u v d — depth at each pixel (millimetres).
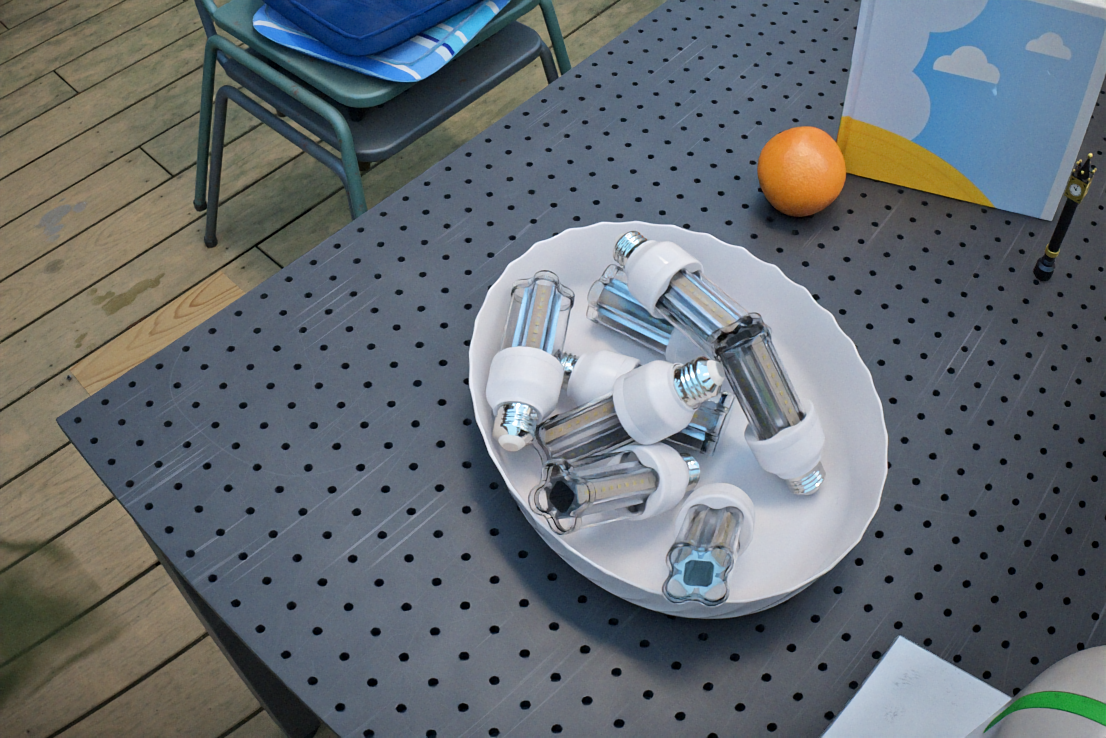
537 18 2458
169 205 2011
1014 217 767
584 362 652
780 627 516
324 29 1367
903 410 634
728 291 709
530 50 1576
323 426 681
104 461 662
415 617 554
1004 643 469
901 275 737
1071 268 709
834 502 573
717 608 490
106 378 1649
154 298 1802
